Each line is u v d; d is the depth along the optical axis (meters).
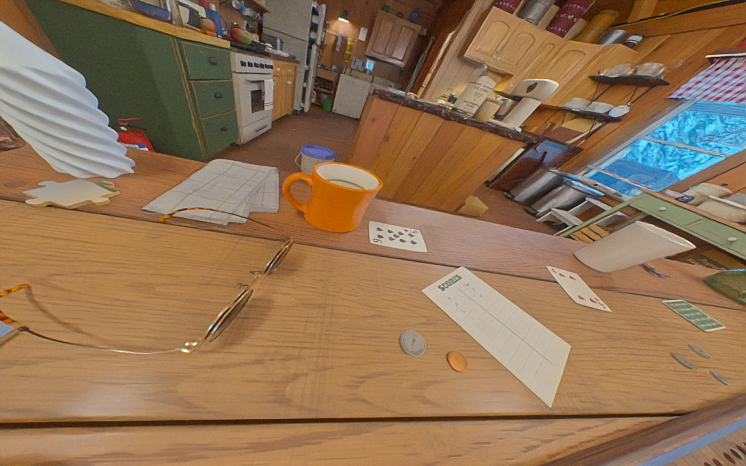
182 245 0.201
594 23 2.514
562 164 2.848
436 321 0.208
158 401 0.117
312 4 2.665
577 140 2.787
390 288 0.226
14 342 0.120
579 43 2.618
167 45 1.049
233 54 1.466
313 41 3.367
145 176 0.268
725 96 1.732
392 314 0.201
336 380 0.146
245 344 0.149
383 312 0.200
